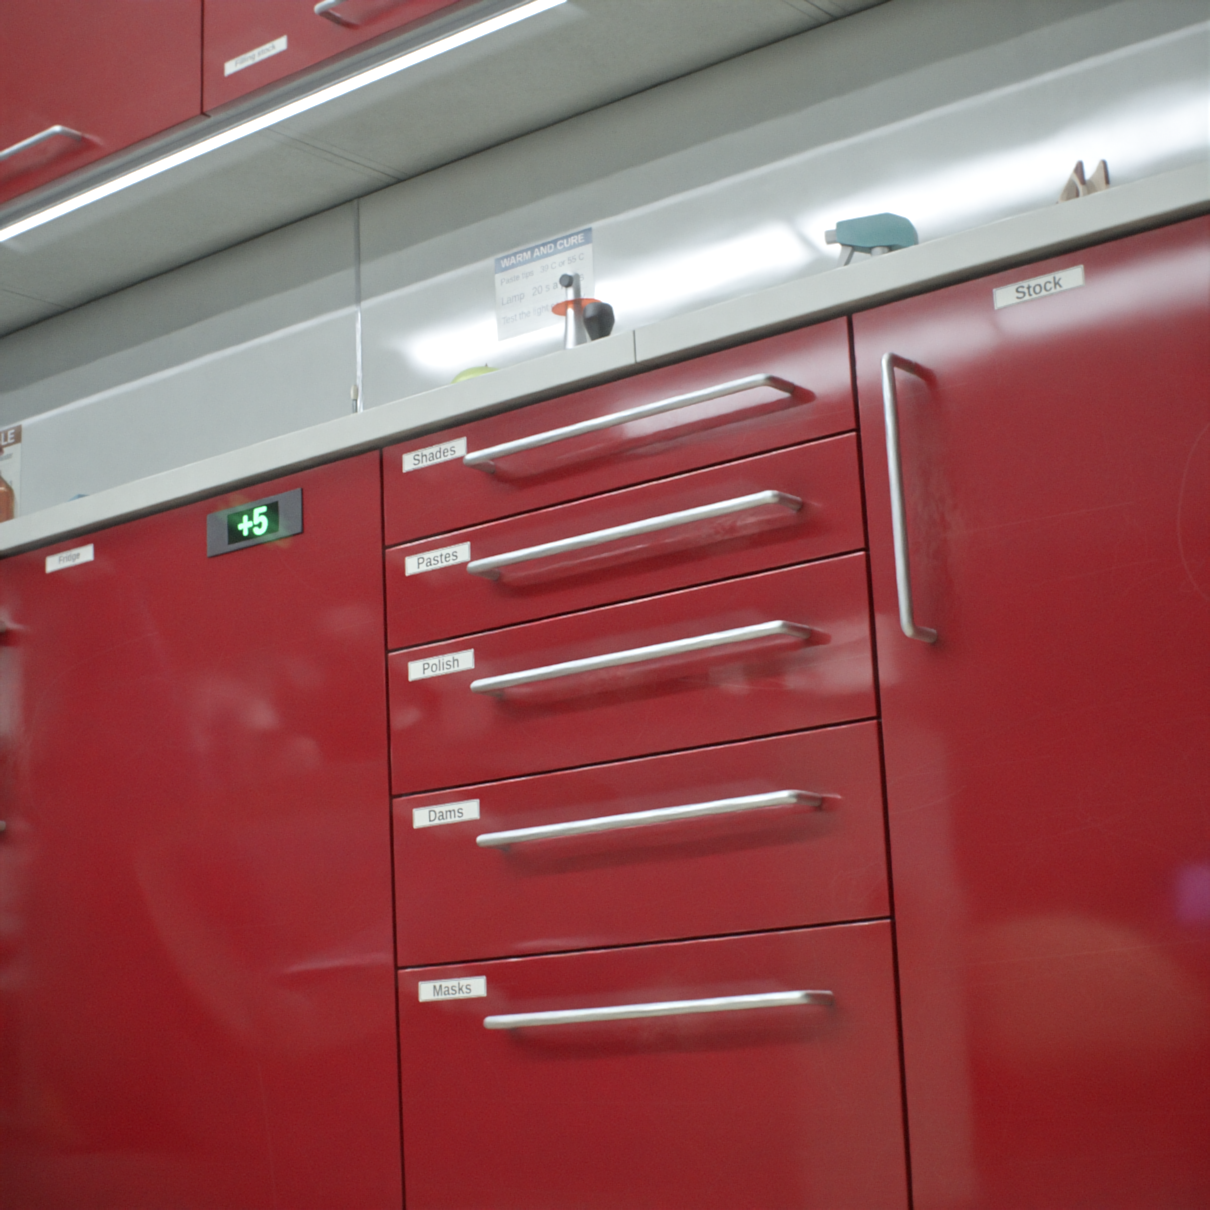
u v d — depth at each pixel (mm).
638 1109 1862
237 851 2192
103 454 3252
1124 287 1694
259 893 2166
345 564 2156
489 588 2041
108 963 2286
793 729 1823
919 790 1743
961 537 1752
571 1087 1907
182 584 2295
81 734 2360
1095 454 1690
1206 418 1639
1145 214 1678
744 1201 1786
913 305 1808
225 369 3115
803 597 1834
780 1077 1783
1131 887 1624
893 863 1748
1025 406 1733
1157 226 1696
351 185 2966
